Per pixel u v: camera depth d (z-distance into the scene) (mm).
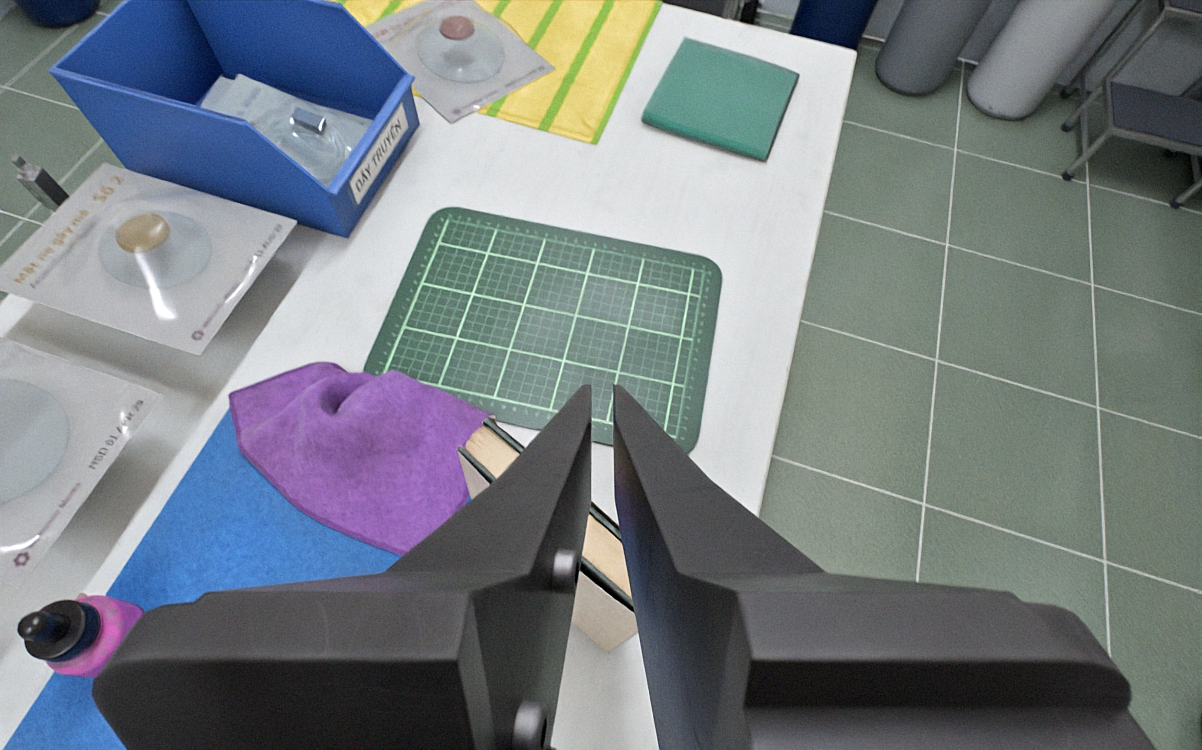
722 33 817
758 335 611
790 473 1506
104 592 480
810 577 65
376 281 620
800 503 1473
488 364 581
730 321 617
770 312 624
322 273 621
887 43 2084
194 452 533
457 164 694
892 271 1794
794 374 1628
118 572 487
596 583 323
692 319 613
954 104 2127
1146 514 1499
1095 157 2041
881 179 1955
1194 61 2023
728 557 75
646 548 91
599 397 570
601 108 742
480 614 55
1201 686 1331
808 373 1632
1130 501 1512
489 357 584
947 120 2090
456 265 629
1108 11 1782
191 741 53
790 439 1546
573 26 808
